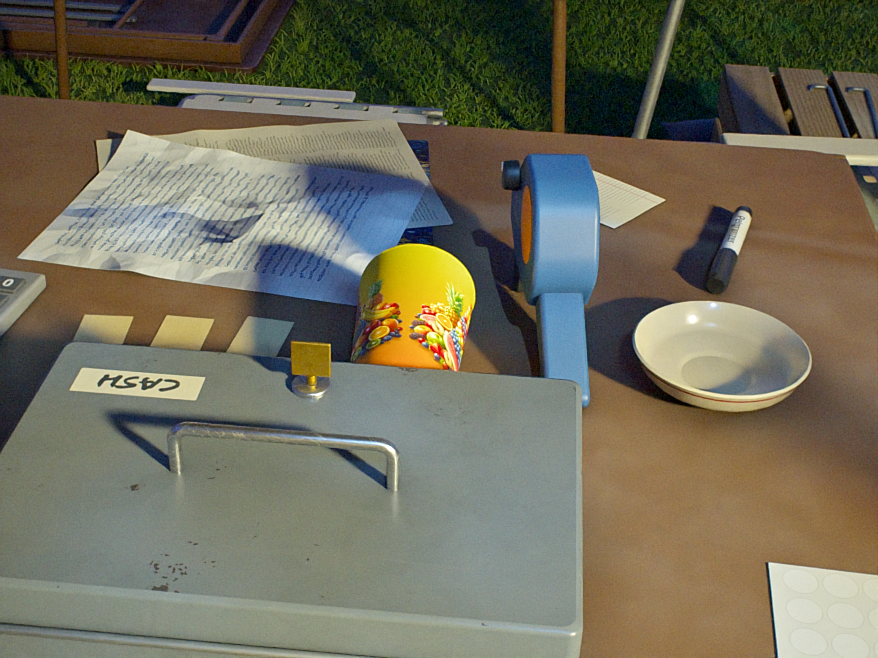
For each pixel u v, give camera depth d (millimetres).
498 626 580
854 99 2456
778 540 768
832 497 803
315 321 952
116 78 3141
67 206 1089
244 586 595
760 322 927
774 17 3687
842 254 1065
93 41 3238
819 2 3842
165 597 589
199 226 1060
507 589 599
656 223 1100
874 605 723
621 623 707
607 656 686
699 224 1101
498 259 1039
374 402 718
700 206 1129
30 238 1041
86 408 704
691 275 1028
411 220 1087
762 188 1163
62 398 711
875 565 752
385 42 3420
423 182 1146
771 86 2497
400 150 1201
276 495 649
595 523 775
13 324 935
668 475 815
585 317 970
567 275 870
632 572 741
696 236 1083
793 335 906
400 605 588
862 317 983
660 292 1004
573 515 644
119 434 686
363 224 1076
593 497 795
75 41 3242
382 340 814
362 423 701
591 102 3145
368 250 1039
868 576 743
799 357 892
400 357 799
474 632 582
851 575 743
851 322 976
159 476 658
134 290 980
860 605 723
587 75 3256
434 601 591
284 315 958
